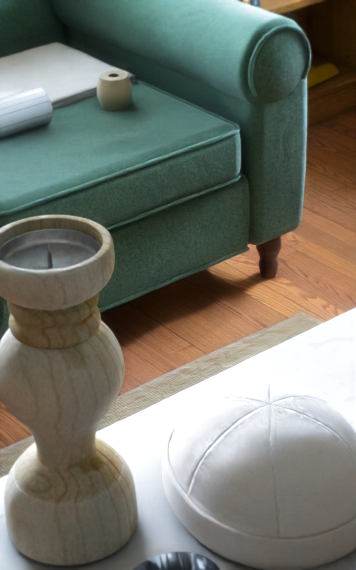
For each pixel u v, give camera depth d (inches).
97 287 38.13
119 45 116.52
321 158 139.00
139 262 104.13
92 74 113.28
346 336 54.34
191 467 43.41
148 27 110.99
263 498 41.43
